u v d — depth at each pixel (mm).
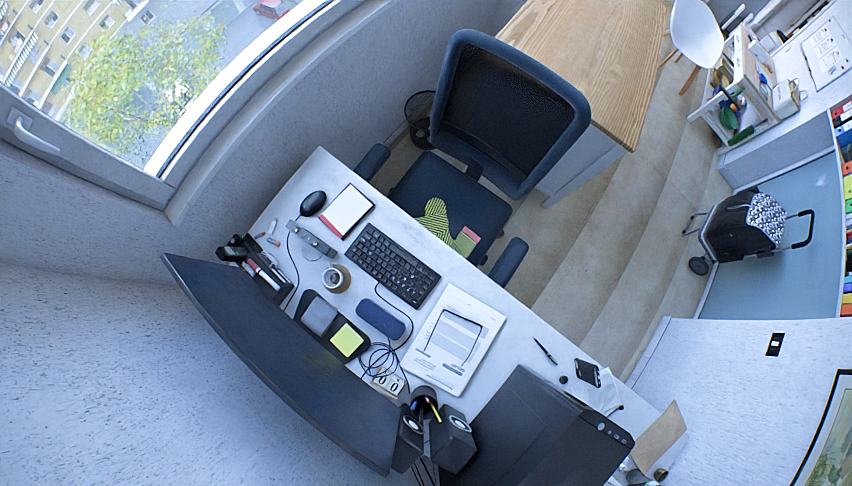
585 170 1228
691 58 1615
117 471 213
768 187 1474
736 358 947
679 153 1946
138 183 565
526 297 1722
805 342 570
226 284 668
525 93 842
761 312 1124
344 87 1085
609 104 948
